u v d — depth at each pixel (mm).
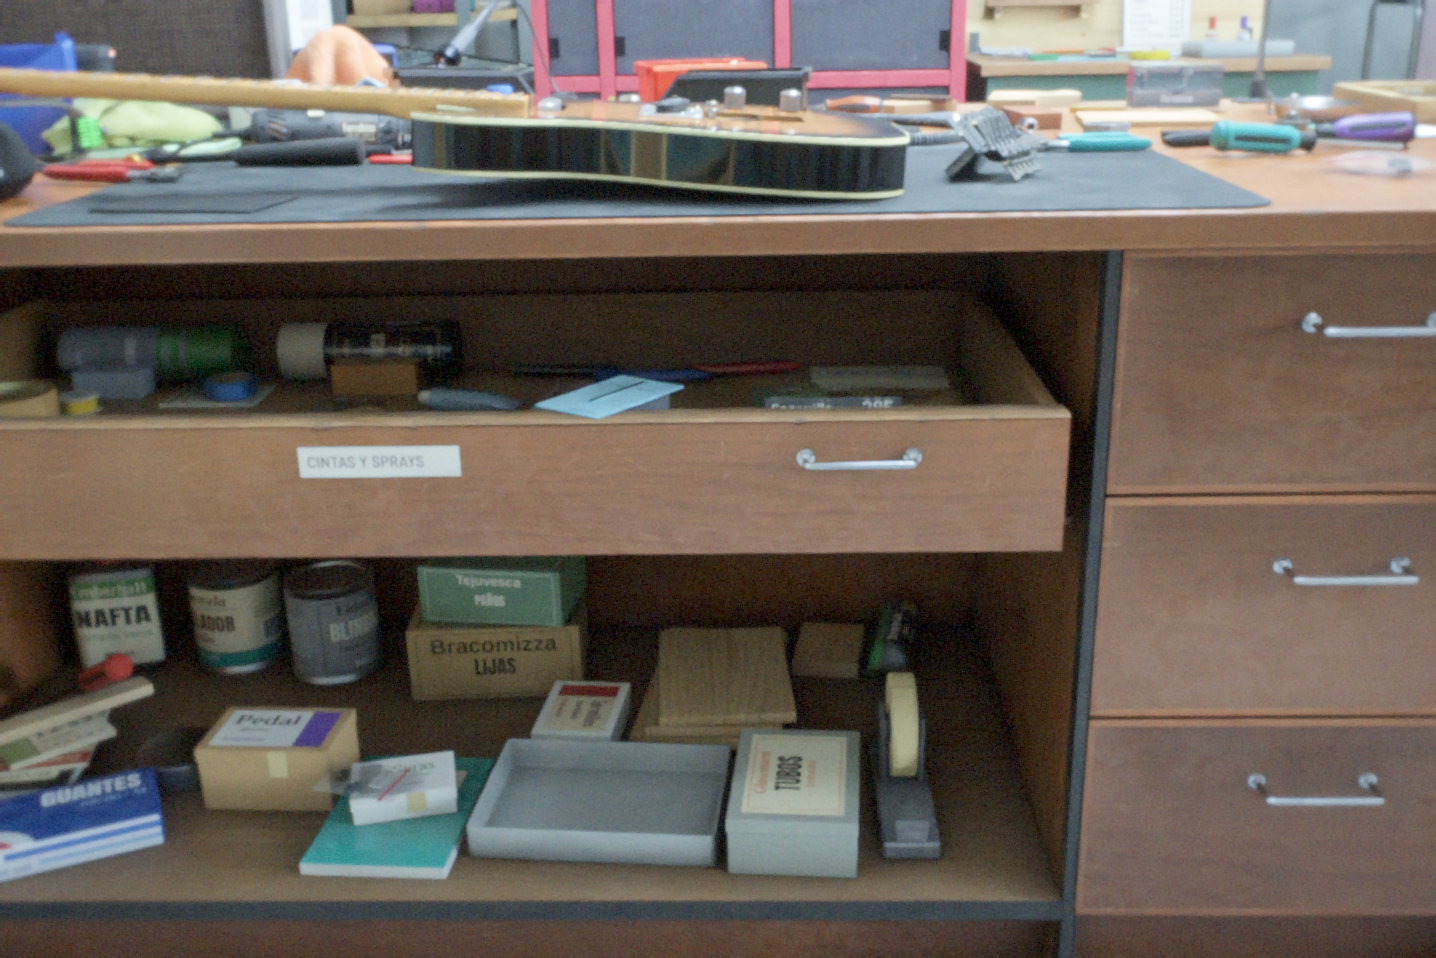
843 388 1559
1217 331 1111
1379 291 1098
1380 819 1254
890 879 1322
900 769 1415
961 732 1578
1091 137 1456
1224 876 1278
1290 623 1193
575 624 1652
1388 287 1096
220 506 1159
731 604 1846
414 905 1305
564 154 1151
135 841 1388
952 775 1493
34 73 1222
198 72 1859
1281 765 1238
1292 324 1108
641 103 1352
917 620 1770
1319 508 1158
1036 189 1178
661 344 1660
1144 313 1108
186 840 1406
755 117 1303
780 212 1087
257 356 1678
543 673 1668
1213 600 1188
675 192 1203
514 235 1091
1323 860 1269
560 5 2941
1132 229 1077
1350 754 1233
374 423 1132
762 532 1155
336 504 1156
